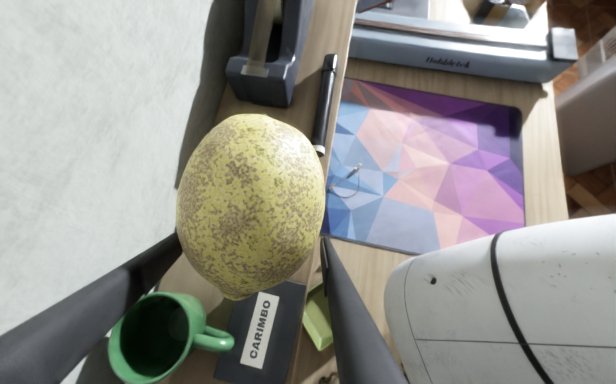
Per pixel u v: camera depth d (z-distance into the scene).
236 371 0.219
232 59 0.272
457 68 0.560
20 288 0.140
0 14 0.117
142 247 0.226
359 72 0.579
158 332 0.229
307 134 0.305
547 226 0.188
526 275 0.168
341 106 0.550
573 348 0.147
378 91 0.563
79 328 0.074
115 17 0.167
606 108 1.138
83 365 0.189
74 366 0.074
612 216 0.167
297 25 0.291
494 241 0.202
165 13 0.208
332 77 0.312
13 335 0.064
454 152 0.520
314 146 0.282
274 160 0.105
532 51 0.525
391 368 0.057
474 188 0.497
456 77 0.577
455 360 0.198
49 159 0.142
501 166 0.511
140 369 0.195
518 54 0.523
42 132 0.137
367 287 0.442
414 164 0.511
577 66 1.682
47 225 0.147
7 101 0.122
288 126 0.125
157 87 0.212
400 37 0.534
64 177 0.151
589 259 0.151
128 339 0.203
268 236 0.102
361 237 0.467
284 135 0.115
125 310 0.092
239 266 0.104
